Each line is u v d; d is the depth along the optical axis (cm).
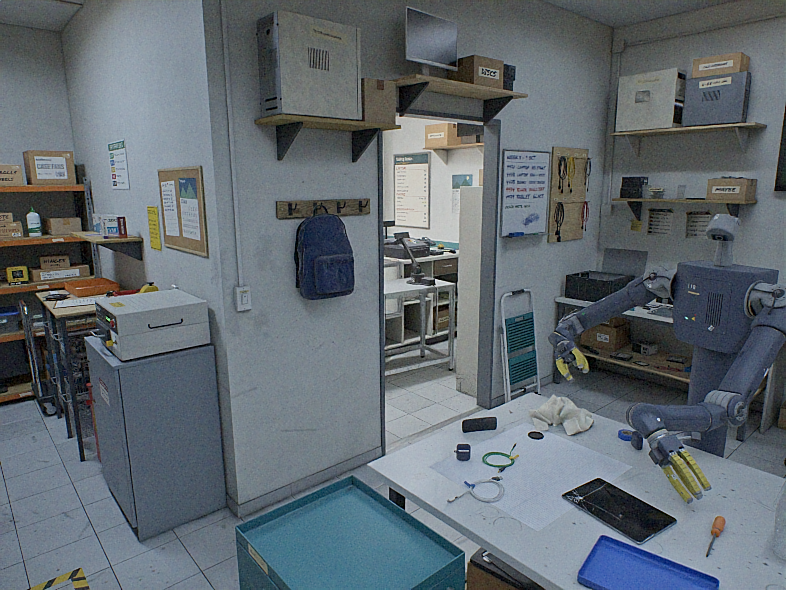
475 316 408.5
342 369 300.5
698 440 146.6
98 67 358.7
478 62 302.3
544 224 408.6
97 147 390.7
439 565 125.6
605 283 407.4
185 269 280.8
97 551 244.9
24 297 444.7
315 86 236.9
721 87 361.4
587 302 415.3
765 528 135.2
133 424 241.4
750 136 372.0
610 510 142.3
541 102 384.8
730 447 338.0
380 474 163.4
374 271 305.1
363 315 304.7
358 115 254.5
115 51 323.8
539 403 214.2
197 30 228.0
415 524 138.8
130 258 362.2
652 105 398.4
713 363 200.1
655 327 442.2
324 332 288.3
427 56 289.1
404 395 425.9
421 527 137.0
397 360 510.7
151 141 294.6
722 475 160.2
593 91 428.2
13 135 423.1
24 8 374.7
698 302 198.7
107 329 243.0
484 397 399.1
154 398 245.9
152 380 244.0
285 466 284.8
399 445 344.0
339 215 283.1
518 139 373.7
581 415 190.3
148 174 306.7
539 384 416.9
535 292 416.8
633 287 223.6
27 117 427.3
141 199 324.0
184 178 261.0
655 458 145.4
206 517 270.2
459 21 319.1
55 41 431.7
